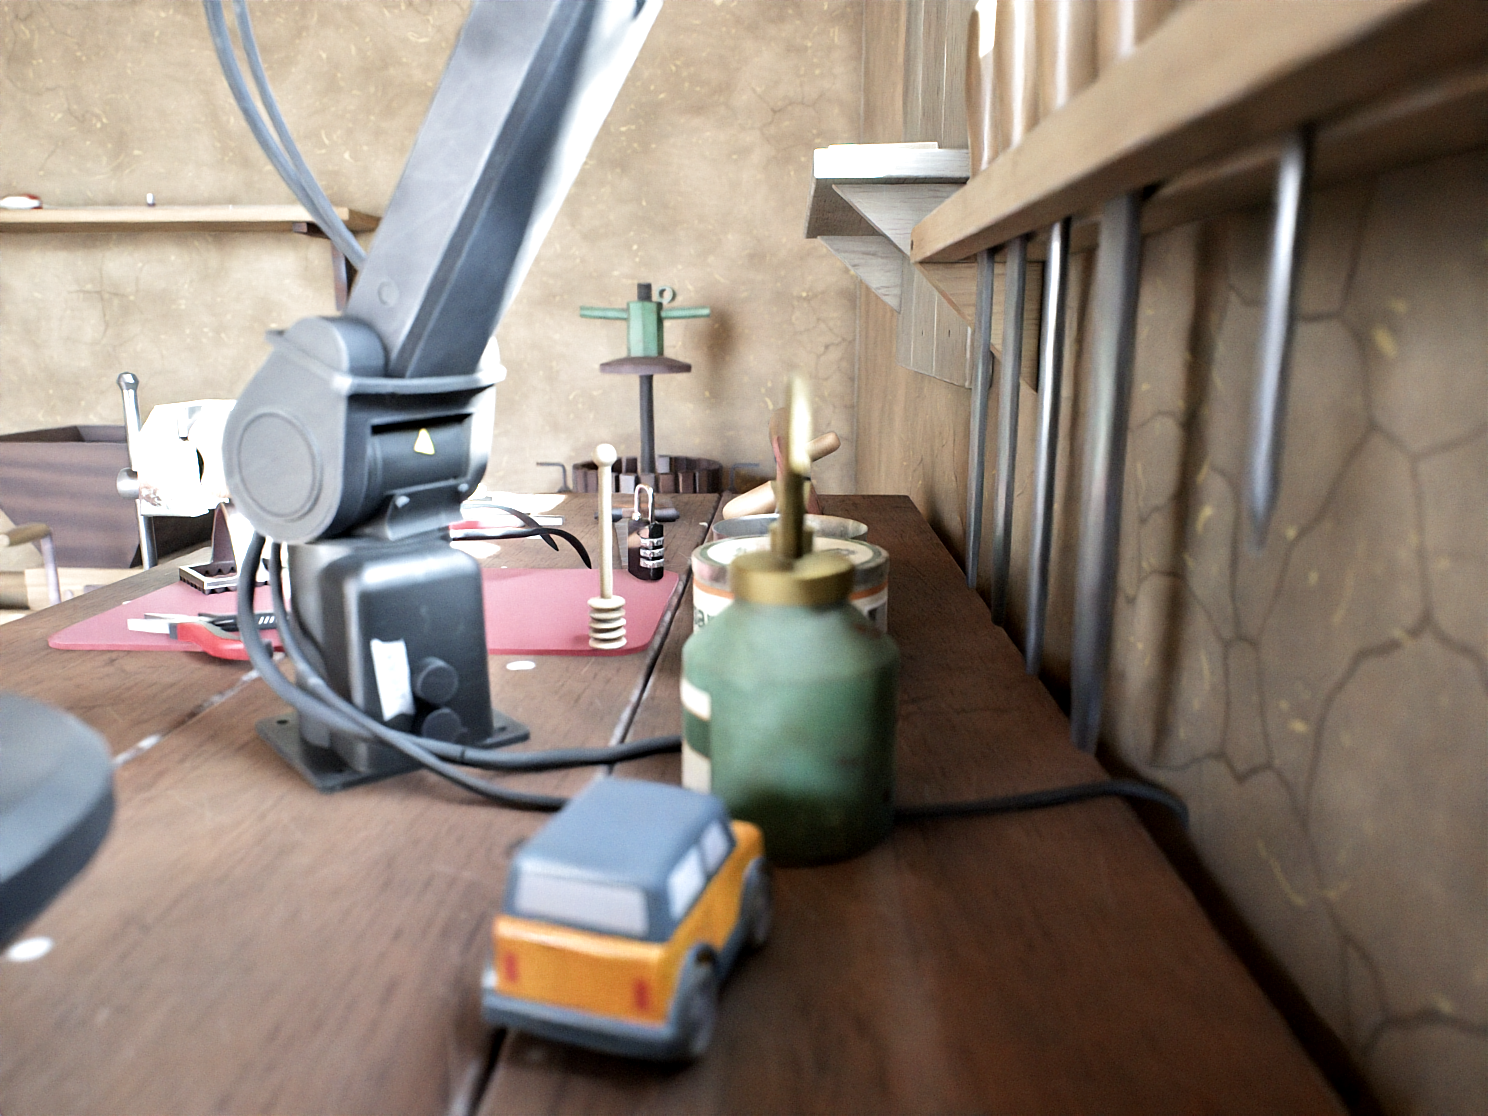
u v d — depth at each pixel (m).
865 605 0.520
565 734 0.468
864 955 0.303
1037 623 0.447
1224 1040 0.267
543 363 2.423
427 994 0.285
